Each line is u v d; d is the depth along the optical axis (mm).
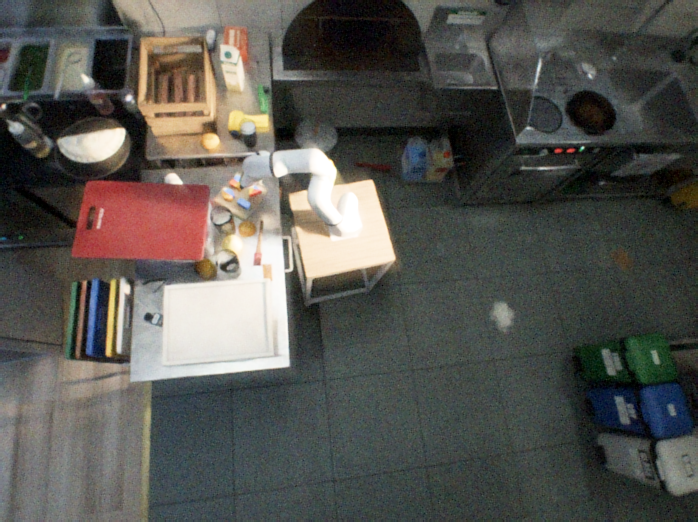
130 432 2058
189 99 1658
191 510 1986
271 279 1516
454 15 1889
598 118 2017
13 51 1657
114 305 1404
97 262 2309
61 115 1632
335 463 2142
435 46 2022
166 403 2125
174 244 1317
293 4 1756
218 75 1759
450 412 2304
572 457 2312
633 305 2682
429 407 2298
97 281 1425
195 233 1338
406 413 2271
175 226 1337
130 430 2061
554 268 2690
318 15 1759
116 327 1424
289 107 2441
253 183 1422
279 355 1456
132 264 2332
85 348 1372
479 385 2375
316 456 2140
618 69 2156
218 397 2169
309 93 2338
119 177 1580
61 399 2063
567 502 2229
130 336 1444
